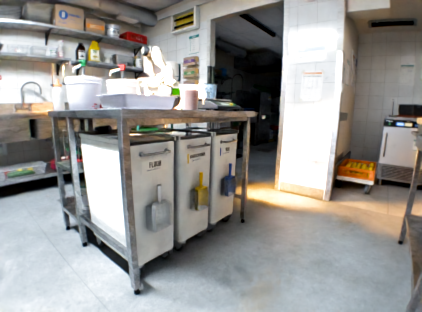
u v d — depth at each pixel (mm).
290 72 2342
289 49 2309
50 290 1029
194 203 1419
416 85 2832
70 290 1049
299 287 1125
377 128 3243
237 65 5950
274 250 1461
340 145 2720
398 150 2558
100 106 1151
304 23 2170
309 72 2220
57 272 1169
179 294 1081
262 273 1242
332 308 974
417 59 2762
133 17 3175
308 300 1034
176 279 1187
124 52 3599
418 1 1851
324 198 2307
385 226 1728
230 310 988
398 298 976
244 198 1781
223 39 4931
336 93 2097
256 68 6675
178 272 1243
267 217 1933
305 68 2241
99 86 1356
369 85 3223
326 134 2213
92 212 1375
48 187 2541
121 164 933
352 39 2734
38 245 1403
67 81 1263
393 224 1753
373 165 2813
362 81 3274
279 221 1862
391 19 2468
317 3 2057
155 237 1204
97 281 1134
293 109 2382
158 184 1133
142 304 1006
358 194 2476
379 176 2746
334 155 2191
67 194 2352
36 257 1276
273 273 1240
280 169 2570
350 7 1964
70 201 2170
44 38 2666
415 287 704
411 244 1061
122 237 1166
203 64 3038
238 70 6222
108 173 1142
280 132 2507
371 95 3228
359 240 1546
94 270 1218
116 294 1056
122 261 1317
